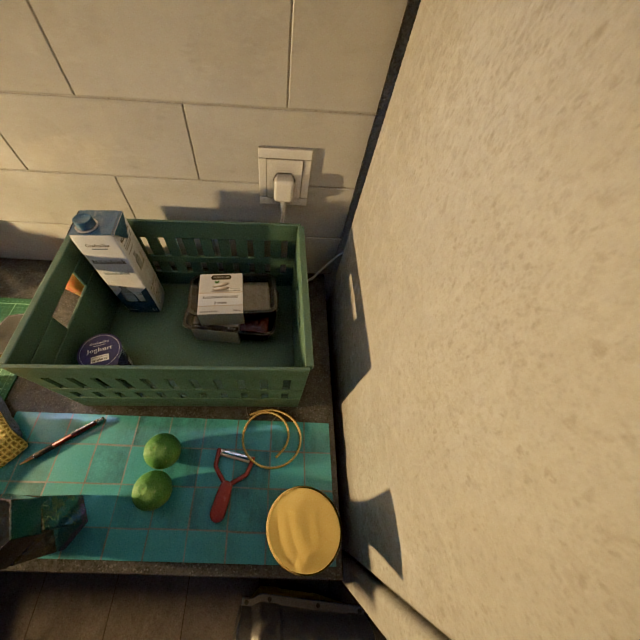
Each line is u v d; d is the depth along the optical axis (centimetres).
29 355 35.9
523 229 14.0
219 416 47.6
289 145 40.4
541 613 12.2
